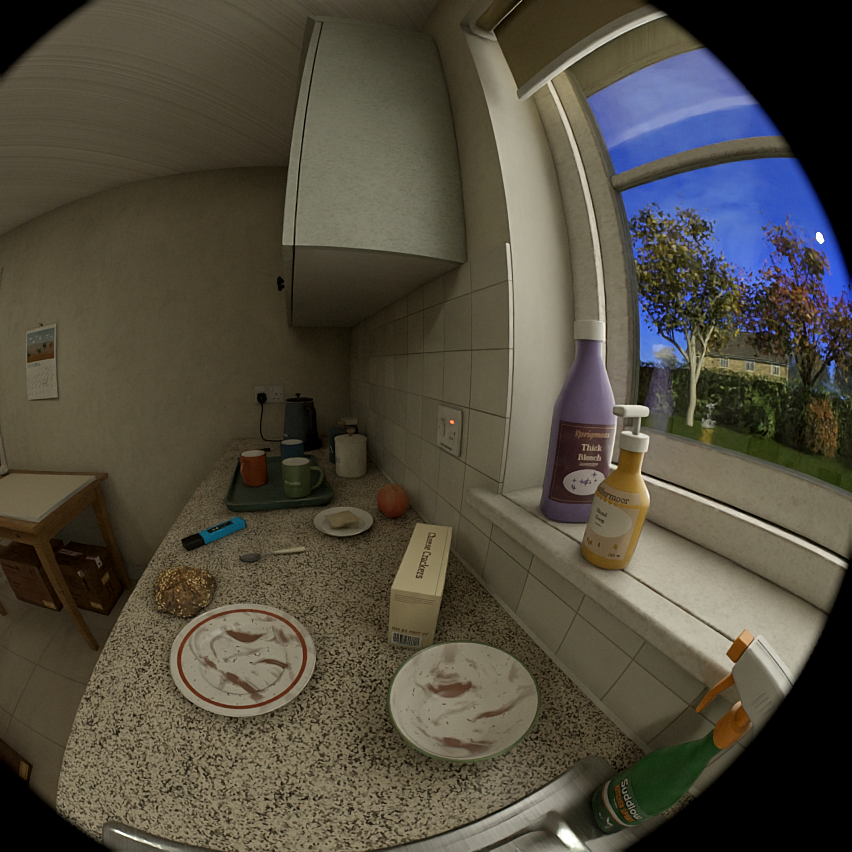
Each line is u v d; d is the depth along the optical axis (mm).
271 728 203
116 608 1128
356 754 180
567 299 414
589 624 237
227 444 1462
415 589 319
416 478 754
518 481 444
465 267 483
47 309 1033
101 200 1002
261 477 868
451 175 449
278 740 189
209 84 559
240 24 302
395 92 386
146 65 327
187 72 453
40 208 792
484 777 135
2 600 674
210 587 418
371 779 149
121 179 965
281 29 369
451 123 426
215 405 1415
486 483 466
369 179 419
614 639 197
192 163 1061
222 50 402
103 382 1227
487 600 416
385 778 150
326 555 559
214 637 320
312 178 397
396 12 320
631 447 218
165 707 190
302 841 67
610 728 137
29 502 746
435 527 462
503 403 420
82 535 1288
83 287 1093
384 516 723
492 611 389
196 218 1209
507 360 405
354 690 268
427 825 88
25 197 609
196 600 374
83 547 1153
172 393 1346
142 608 341
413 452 769
